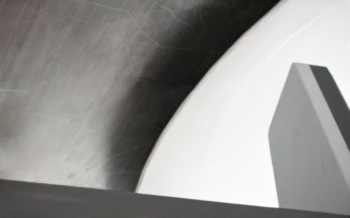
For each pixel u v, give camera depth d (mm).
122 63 303
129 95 321
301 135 147
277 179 159
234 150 395
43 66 280
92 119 320
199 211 93
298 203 144
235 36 329
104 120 325
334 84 152
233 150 394
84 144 331
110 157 349
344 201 123
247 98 362
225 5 310
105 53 293
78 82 297
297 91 153
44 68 281
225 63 309
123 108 326
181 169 371
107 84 308
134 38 295
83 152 335
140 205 92
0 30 256
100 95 311
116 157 352
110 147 343
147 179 347
